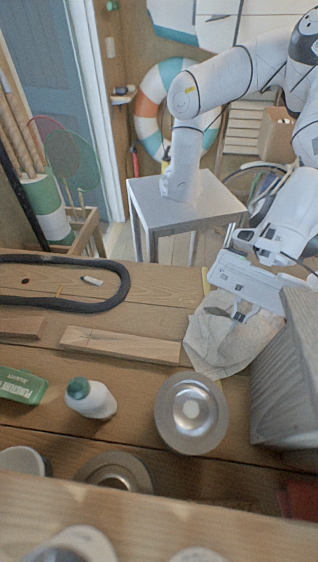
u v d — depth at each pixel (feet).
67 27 4.075
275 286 1.382
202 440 0.971
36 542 0.601
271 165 5.117
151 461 1.230
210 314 1.660
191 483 1.176
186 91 1.989
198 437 0.994
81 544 0.488
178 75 2.043
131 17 5.175
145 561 0.583
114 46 5.056
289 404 0.939
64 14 3.958
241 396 1.441
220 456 1.248
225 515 0.637
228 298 1.754
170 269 2.126
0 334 1.653
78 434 1.303
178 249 6.676
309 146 1.640
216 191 3.206
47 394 1.433
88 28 4.136
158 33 4.933
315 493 1.122
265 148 4.561
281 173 5.249
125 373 1.521
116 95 5.111
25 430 1.312
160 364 1.586
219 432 0.995
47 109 5.265
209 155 7.231
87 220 3.136
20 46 4.525
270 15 4.095
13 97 1.939
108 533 0.613
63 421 1.342
